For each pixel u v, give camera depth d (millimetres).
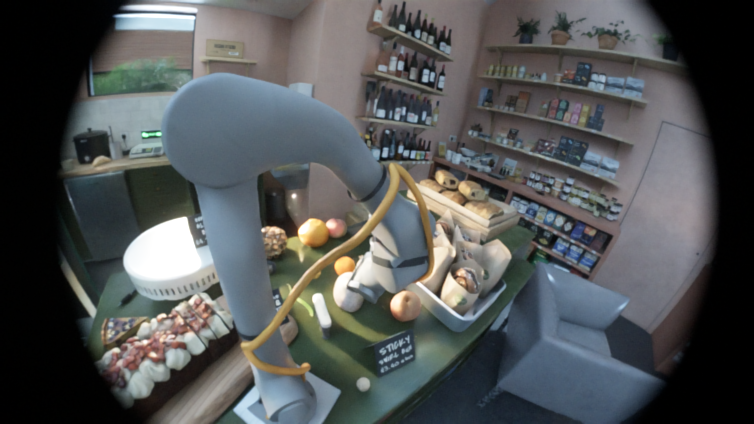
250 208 157
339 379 384
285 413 218
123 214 1296
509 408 995
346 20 1511
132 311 363
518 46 2065
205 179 104
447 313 534
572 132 1987
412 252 268
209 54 1557
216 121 95
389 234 249
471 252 631
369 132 2134
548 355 715
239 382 308
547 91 2101
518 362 803
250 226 155
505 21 2244
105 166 1108
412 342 446
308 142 140
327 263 194
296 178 1909
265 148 118
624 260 1702
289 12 1785
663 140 1302
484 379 1180
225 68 1822
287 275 628
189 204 1699
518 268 842
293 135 127
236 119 101
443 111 2652
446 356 464
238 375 313
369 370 413
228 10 1569
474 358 1325
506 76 2271
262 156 120
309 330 477
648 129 1394
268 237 636
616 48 1433
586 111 1702
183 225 544
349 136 169
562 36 1682
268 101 109
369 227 186
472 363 1288
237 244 148
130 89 3363
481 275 529
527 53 2160
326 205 2180
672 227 1316
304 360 406
